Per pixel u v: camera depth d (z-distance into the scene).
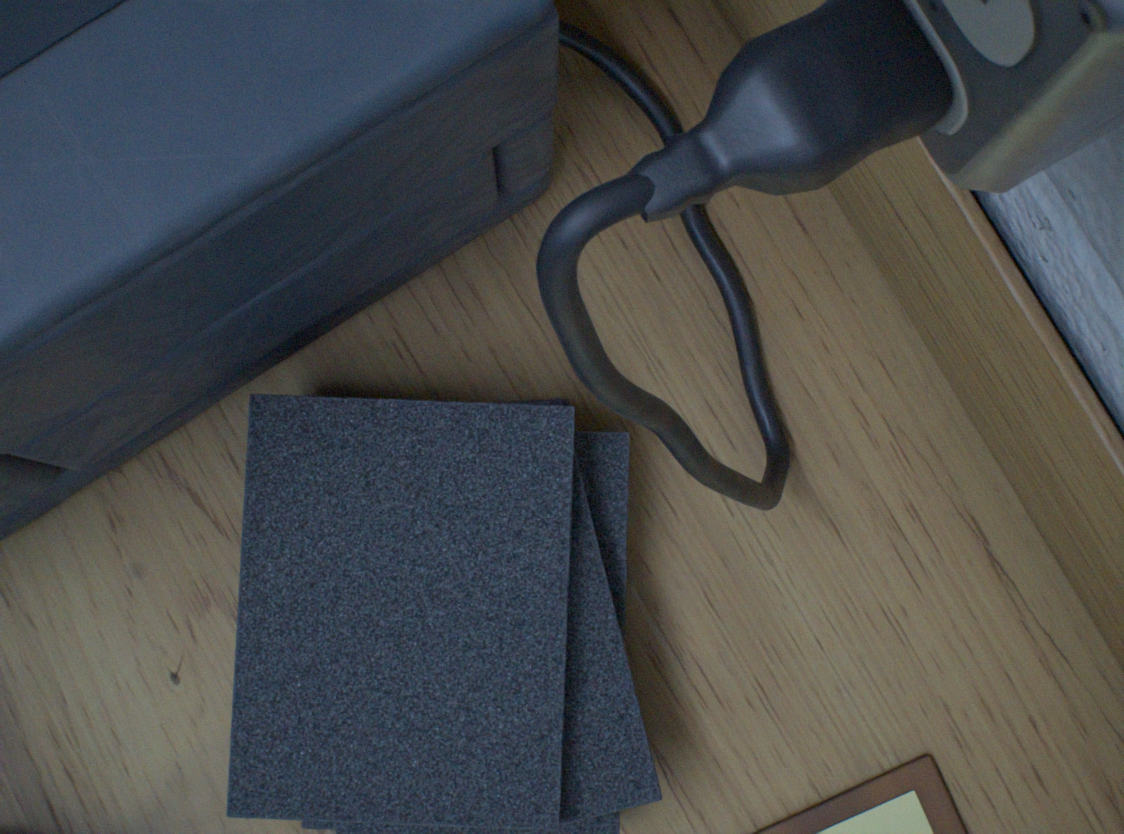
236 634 0.468
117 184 0.347
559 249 0.282
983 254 0.430
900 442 0.521
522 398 0.523
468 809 0.463
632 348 0.525
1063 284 0.413
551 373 0.524
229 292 0.407
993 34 0.251
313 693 0.466
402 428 0.474
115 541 0.519
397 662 0.467
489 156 0.438
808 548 0.518
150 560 0.518
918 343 0.525
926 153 0.430
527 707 0.466
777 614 0.516
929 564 0.517
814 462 0.521
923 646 0.515
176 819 0.510
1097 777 0.510
